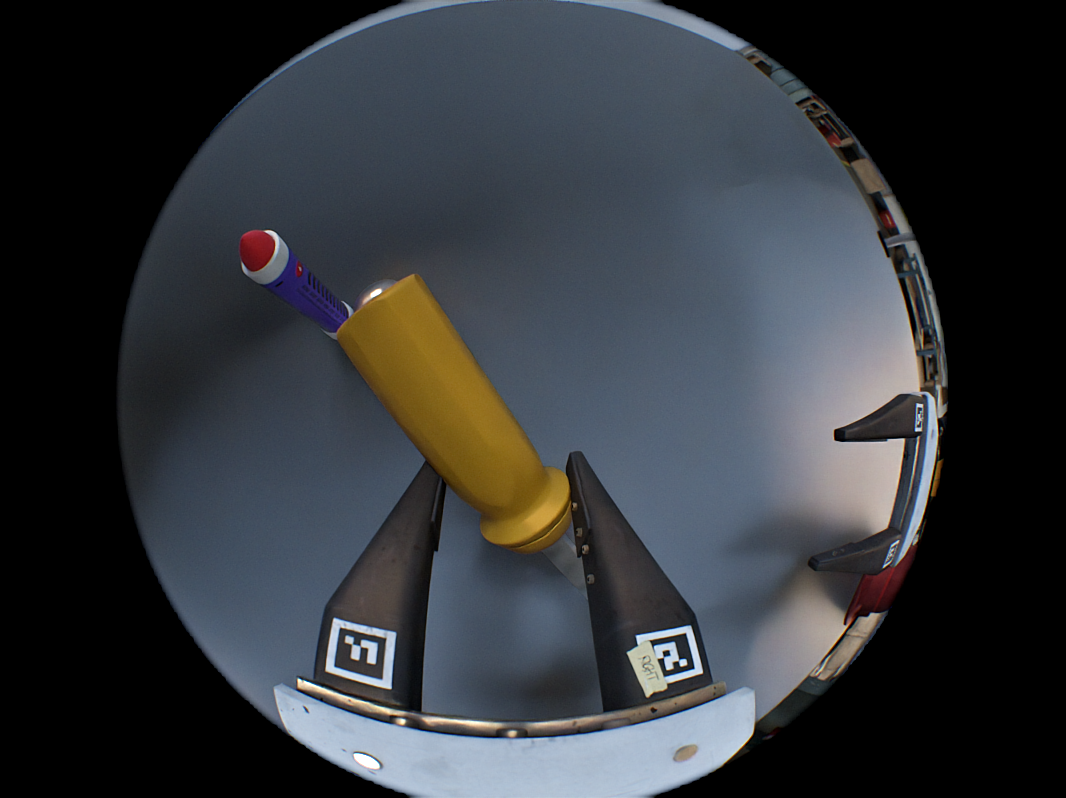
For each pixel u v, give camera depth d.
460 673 0.188
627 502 0.214
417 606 0.071
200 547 0.148
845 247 0.299
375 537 0.084
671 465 0.221
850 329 0.284
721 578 0.231
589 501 0.109
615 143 0.222
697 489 0.225
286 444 0.173
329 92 0.173
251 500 0.165
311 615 0.169
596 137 0.219
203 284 0.156
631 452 0.215
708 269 0.233
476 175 0.200
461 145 0.198
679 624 0.069
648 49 0.247
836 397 0.269
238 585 0.156
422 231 0.193
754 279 0.244
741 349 0.237
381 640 0.058
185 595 0.129
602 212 0.217
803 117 0.350
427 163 0.193
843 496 0.275
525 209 0.206
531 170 0.207
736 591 0.235
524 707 0.195
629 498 0.214
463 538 0.193
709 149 0.245
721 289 0.235
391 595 0.069
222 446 0.161
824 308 0.269
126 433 0.116
